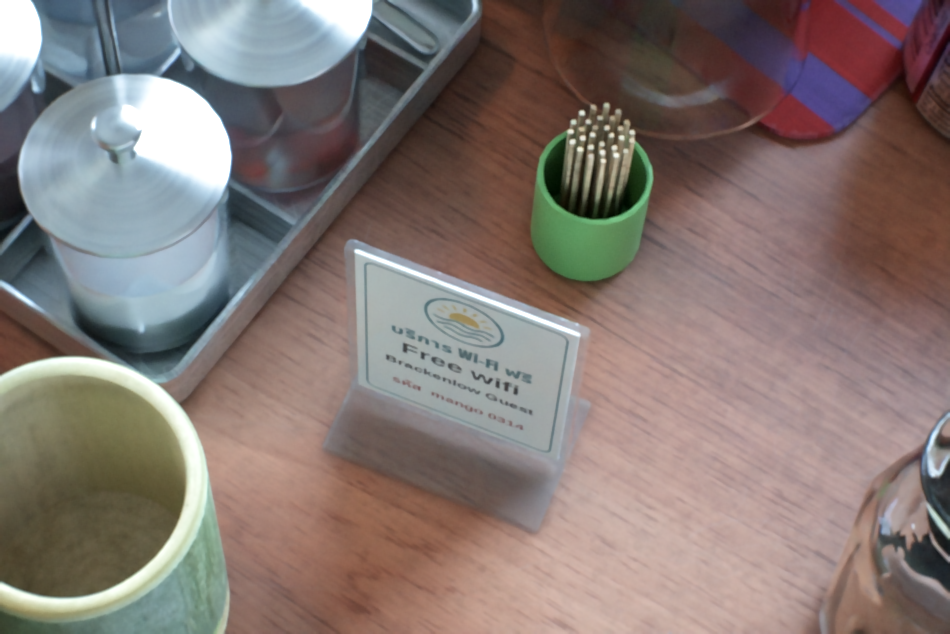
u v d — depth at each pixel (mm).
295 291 743
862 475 719
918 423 729
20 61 687
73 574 683
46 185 665
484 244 754
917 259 758
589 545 705
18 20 693
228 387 726
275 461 714
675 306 746
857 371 737
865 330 744
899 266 756
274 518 705
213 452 715
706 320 744
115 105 656
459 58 772
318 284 744
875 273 754
